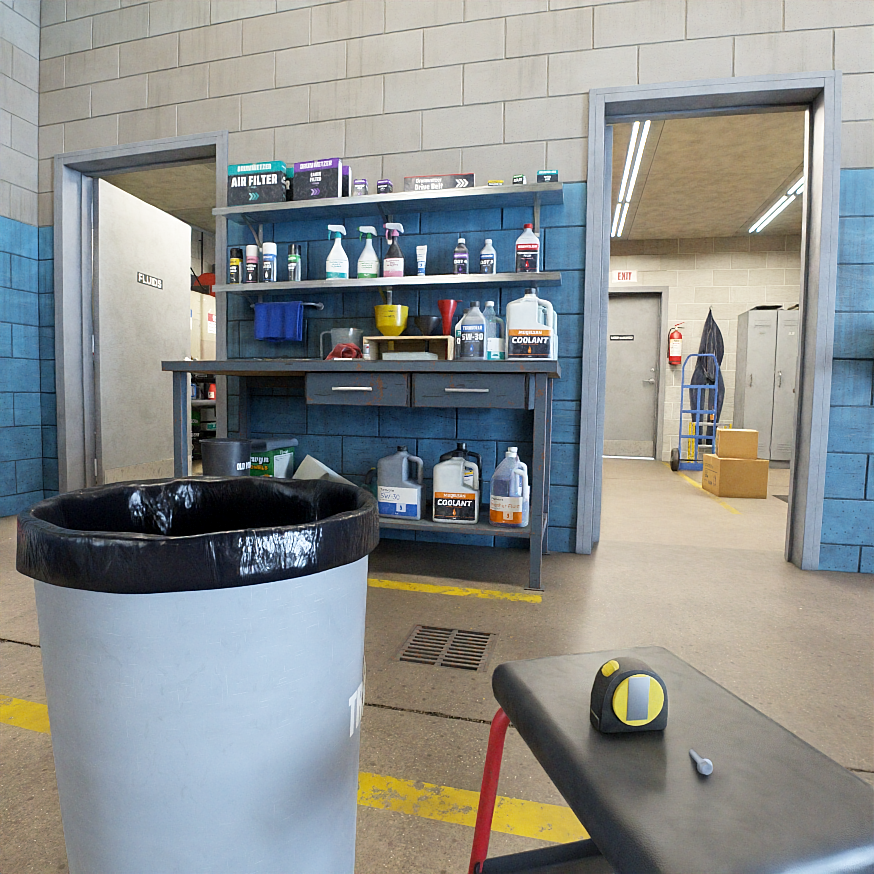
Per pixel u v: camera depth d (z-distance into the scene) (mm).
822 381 2417
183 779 531
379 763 1127
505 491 2257
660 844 415
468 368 2178
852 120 2330
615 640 1735
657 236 6851
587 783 495
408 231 2833
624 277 7085
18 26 3173
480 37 2683
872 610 1985
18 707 1278
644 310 7206
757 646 1691
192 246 6671
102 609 512
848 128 2334
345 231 2711
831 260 2376
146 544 492
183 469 2563
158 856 537
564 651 1656
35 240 3385
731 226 6358
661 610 1990
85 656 524
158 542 493
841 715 1303
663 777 493
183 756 529
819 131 2391
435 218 2796
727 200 5537
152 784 528
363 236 2892
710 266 6837
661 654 742
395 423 2915
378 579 2294
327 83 2884
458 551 2738
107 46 3201
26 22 3220
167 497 820
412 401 2292
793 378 6293
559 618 1910
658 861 402
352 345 2536
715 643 1714
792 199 5191
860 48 2299
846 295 2382
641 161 4696
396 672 1514
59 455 3447
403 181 2822
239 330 3103
